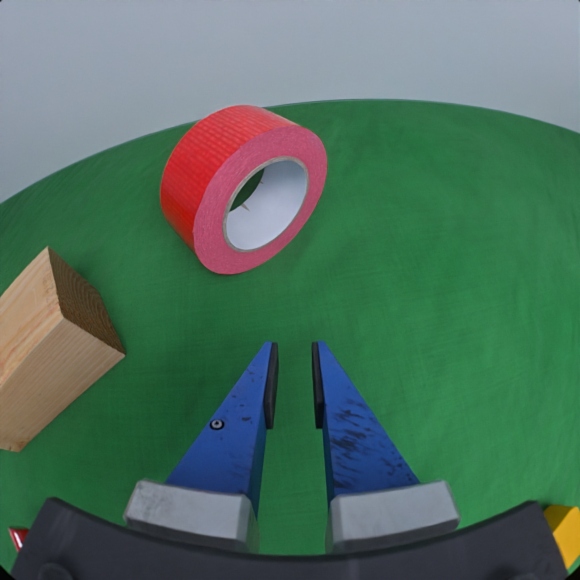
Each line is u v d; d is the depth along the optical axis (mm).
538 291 234
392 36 297
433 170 316
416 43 303
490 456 173
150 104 352
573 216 277
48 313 159
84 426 205
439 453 183
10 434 161
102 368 218
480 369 209
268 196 263
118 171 361
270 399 76
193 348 237
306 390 216
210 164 162
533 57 270
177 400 217
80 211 332
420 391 208
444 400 202
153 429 206
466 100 391
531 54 266
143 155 370
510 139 354
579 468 139
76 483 177
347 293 251
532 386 193
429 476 175
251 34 287
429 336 227
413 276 253
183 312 253
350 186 307
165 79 322
